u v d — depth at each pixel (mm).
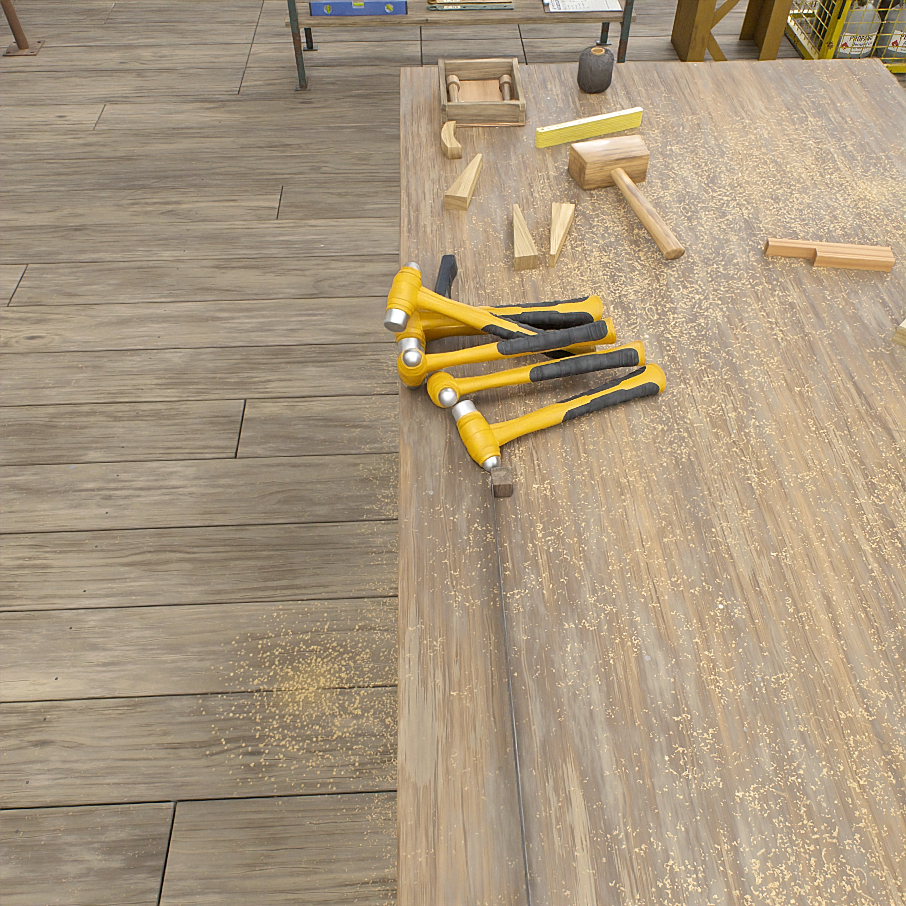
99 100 3442
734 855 775
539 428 1100
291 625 1846
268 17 3991
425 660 904
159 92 3489
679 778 821
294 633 1833
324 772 1634
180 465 2149
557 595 958
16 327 2504
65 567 1945
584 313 1196
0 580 1922
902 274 1353
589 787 816
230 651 1804
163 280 2655
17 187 3010
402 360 1093
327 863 1526
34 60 3684
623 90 1770
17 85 3528
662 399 1166
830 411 1151
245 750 1662
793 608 947
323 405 2293
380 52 3743
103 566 1947
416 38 3838
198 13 4021
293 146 3202
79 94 3476
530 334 1162
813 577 974
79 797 1602
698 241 1412
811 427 1131
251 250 2761
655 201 1492
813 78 1808
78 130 3283
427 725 856
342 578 1927
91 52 3738
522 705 871
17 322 2519
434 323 1173
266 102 3433
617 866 769
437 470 1080
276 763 1645
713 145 1621
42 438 2211
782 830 790
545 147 1615
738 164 1575
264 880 1507
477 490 1059
